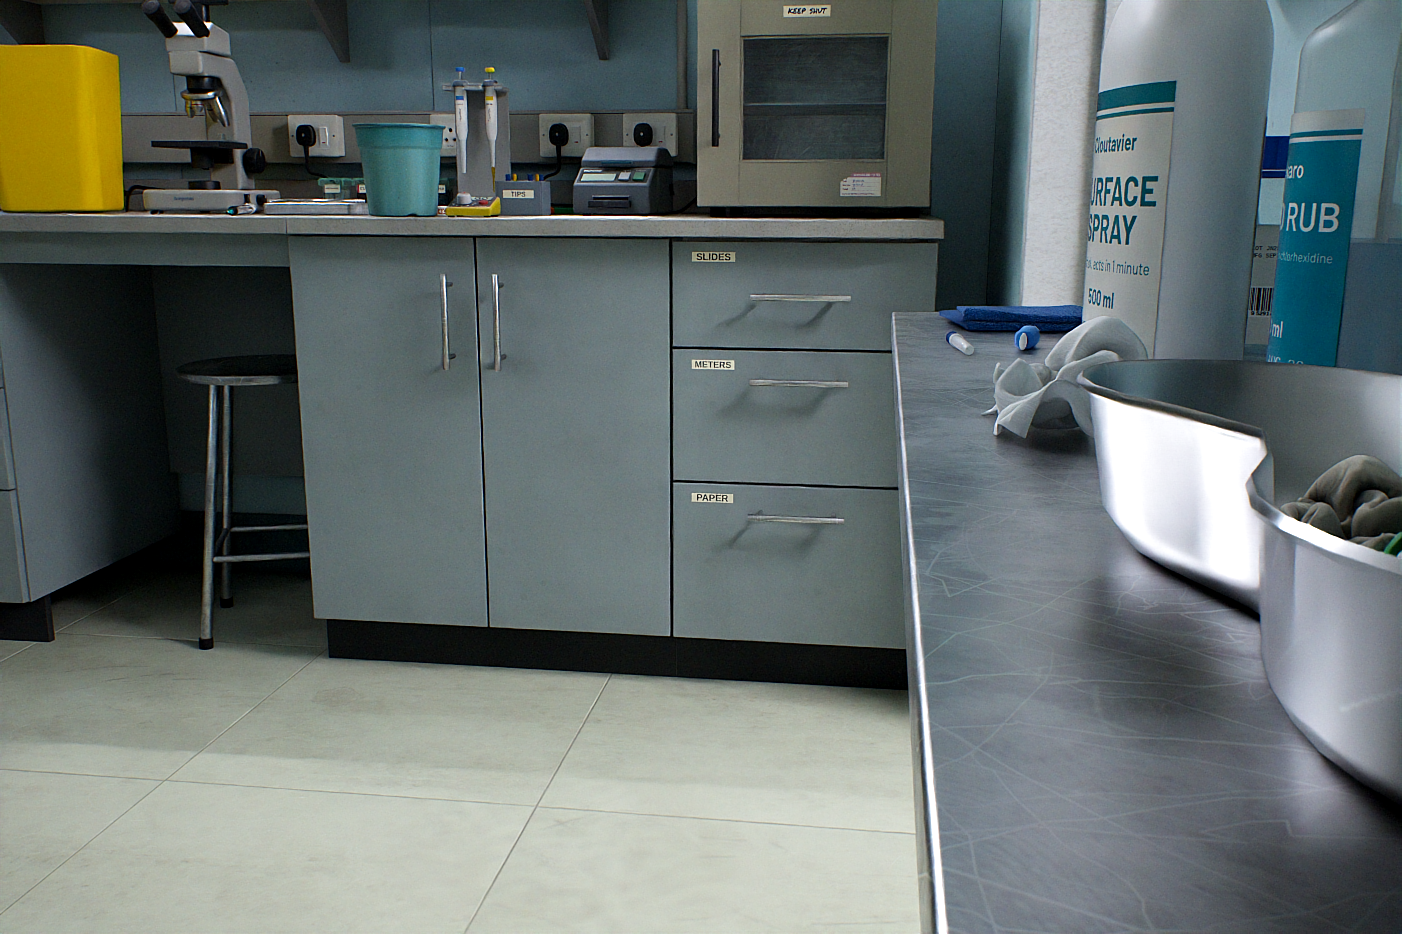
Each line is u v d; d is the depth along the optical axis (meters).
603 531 2.305
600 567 2.321
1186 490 0.260
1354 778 0.181
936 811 0.171
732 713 2.244
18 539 2.493
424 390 2.296
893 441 2.192
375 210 2.246
